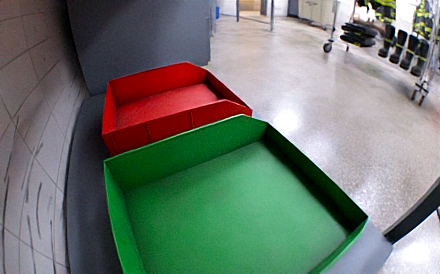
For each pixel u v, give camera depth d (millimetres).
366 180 644
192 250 306
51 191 345
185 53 918
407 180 605
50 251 234
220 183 424
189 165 453
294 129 905
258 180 428
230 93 656
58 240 284
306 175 428
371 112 1034
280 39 2410
